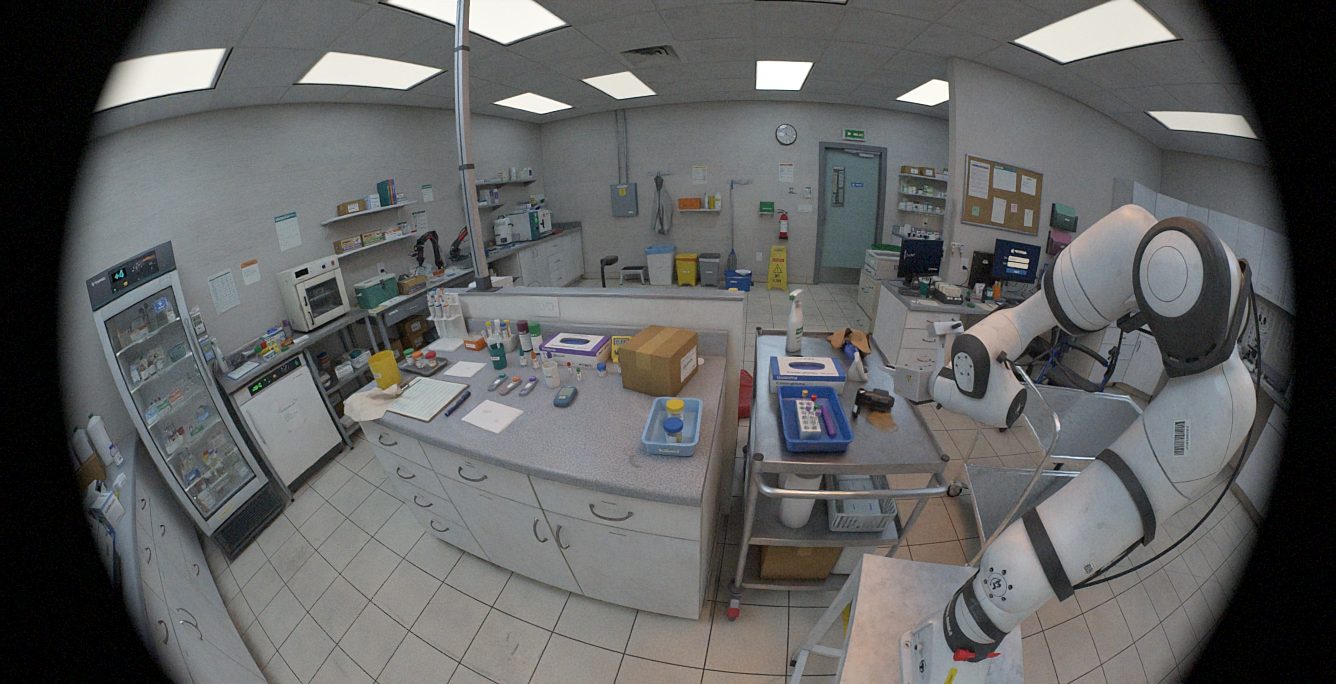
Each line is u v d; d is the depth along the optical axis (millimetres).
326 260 1734
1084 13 503
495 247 4136
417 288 2552
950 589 443
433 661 769
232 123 897
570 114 4635
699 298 1174
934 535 1250
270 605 616
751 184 4776
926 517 1360
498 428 870
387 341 2211
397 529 1340
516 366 1209
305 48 880
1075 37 728
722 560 1342
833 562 960
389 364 1031
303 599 757
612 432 871
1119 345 208
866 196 4541
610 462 770
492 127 3931
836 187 5822
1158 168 1166
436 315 1363
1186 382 80
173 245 661
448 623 948
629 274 5708
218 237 1029
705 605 1140
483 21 1495
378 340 2669
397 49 1428
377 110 2220
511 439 837
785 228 4808
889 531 862
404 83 2024
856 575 575
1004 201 2068
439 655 802
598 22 1826
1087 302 216
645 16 1803
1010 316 434
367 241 2305
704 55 2604
